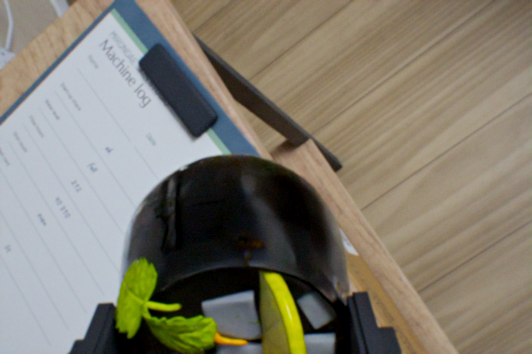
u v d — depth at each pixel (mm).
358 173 1239
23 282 545
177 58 525
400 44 1252
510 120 1148
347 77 1282
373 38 1276
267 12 1379
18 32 1244
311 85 1309
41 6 1459
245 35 1390
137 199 515
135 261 211
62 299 526
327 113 1285
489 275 1116
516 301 1092
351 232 984
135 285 203
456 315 1125
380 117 1241
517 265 1102
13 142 577
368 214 1217
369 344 190
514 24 1175
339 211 997
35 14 1391
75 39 575
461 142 1174
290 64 1336
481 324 1107
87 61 560
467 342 1111
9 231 561
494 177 1141
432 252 1160
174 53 528
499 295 1104
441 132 1191
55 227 542
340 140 1265
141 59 529
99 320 211
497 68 1173
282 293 197
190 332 190
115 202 523
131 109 533
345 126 1266
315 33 1326
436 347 907
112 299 508
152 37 539
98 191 532
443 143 1186
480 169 1153
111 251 516
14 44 1191
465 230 1145
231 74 743
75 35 576
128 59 544
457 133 1180
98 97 549
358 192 1232
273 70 1349
